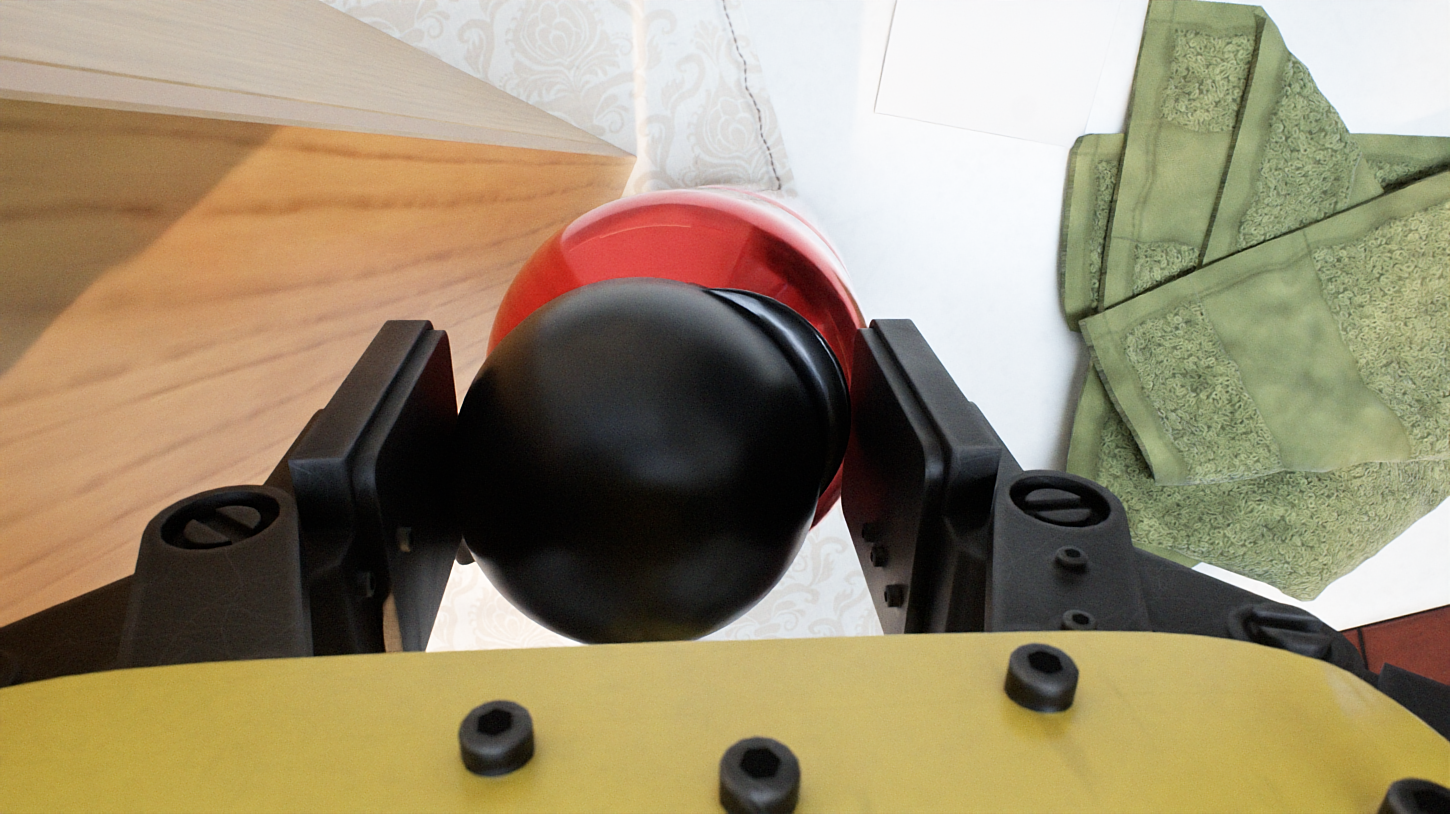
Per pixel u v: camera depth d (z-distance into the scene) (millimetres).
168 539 82
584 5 333
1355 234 320
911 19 323
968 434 95
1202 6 317
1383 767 51
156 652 66
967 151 338
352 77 179
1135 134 324
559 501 103
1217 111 322
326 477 87
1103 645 60
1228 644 61
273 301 131
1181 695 55
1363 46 321
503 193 209
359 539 91
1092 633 61
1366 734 53
